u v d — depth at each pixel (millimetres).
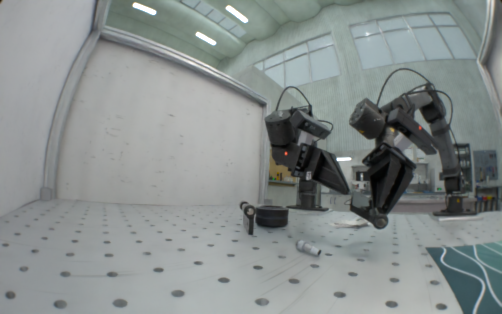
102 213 348
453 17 1412
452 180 344
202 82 822
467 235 164
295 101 3285
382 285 125
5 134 90
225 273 176
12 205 120
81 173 443
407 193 2574
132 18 4906
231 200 932
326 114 4577
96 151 484
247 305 119
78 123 428
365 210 234
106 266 131
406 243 232
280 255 241
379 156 277
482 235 127
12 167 126
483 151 1570
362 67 3881
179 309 101
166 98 695
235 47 7302
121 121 557
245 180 1021
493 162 1323
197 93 802
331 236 342
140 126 612
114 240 208
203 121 831
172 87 713
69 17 165
